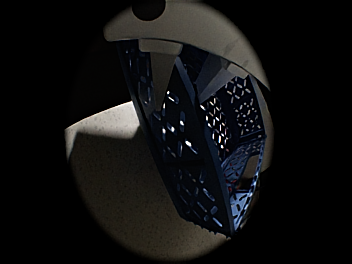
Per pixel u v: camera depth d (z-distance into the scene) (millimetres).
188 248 177
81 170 134
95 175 149
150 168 219
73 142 139
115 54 1526
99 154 168
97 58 1271
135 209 167
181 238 183
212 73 60
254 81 293
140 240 143
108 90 1219
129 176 188
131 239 135
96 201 132
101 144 178
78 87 945
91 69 1147
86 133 164
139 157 215
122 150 200
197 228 214
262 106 292
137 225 155
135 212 165
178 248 168
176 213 207
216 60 55
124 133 216
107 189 154
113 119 212
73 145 138
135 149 217
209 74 64
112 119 210
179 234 186
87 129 168
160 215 187
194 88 84
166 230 178
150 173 215
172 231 183
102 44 1169
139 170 204
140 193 186
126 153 202
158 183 215
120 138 206
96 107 1044
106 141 186
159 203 198
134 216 160
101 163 165
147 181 204
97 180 148
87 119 174
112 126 205
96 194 137
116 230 129
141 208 174
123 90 1359
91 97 1038
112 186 162
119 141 203
